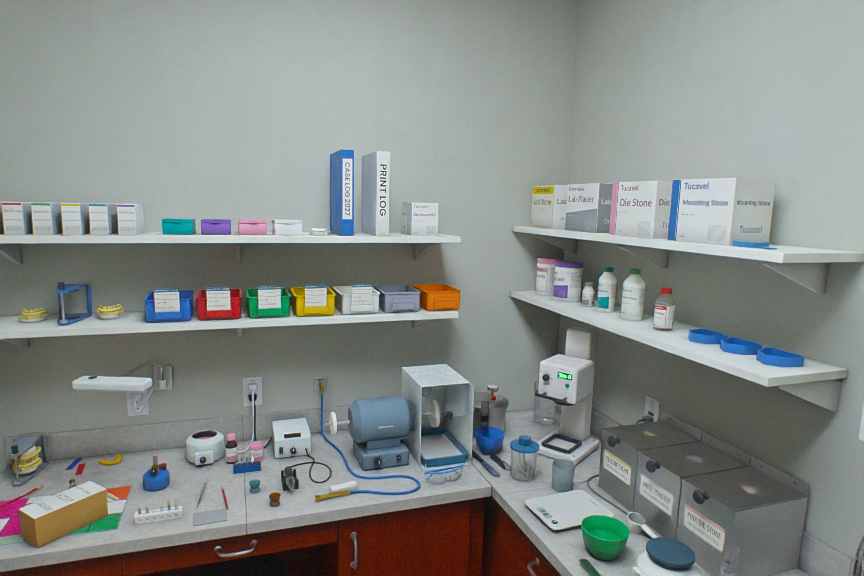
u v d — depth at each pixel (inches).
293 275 84.22
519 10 89.08
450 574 74.22
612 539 60.32
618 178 83.92
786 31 57.74
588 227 77.70
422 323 86.78
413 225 82.23
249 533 63.72
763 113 60.59
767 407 61.15
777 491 56.85
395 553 71.10
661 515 62.54
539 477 75.68
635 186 68.42
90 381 66.04
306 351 86.62
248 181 80.16
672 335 65.16
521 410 100.32
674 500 60.59
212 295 72.01
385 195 76.89
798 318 57.47
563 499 68.73
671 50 73.02
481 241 93.14
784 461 59.37
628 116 81.38
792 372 51.19
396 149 86.24
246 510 65.98
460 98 88.23
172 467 76.01
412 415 78.71
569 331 83.84
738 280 64.29
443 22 85.53
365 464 76.14
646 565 53.51
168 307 70.63
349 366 89.20
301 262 84.30
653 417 77.84
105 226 67.39
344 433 88.61
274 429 81.23
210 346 81.98
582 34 91.39
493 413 86.88
